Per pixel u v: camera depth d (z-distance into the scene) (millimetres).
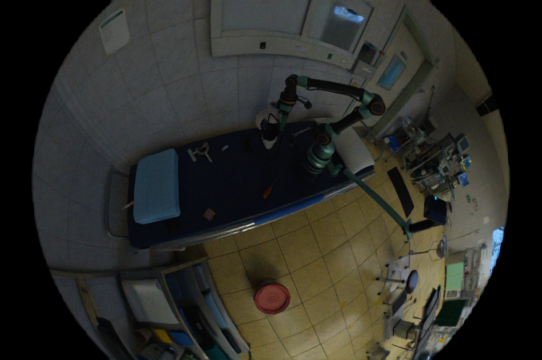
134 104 416
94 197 317
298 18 307
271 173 765
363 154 828
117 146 526
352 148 821
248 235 1345
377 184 1897
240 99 753
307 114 1090
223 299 1008
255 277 1169
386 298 1077
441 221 145
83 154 234
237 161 768
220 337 504
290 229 1432
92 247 205
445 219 143
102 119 314
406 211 1778
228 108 782
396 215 327
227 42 355
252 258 1251
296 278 1209
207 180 696
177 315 327
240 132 861
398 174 2132
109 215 422
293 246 1357
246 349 642
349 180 838
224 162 752
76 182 180
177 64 389
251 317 955
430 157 1557
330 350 719
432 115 1809
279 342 814
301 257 1315
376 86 1080
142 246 491
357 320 948
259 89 731
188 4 141
